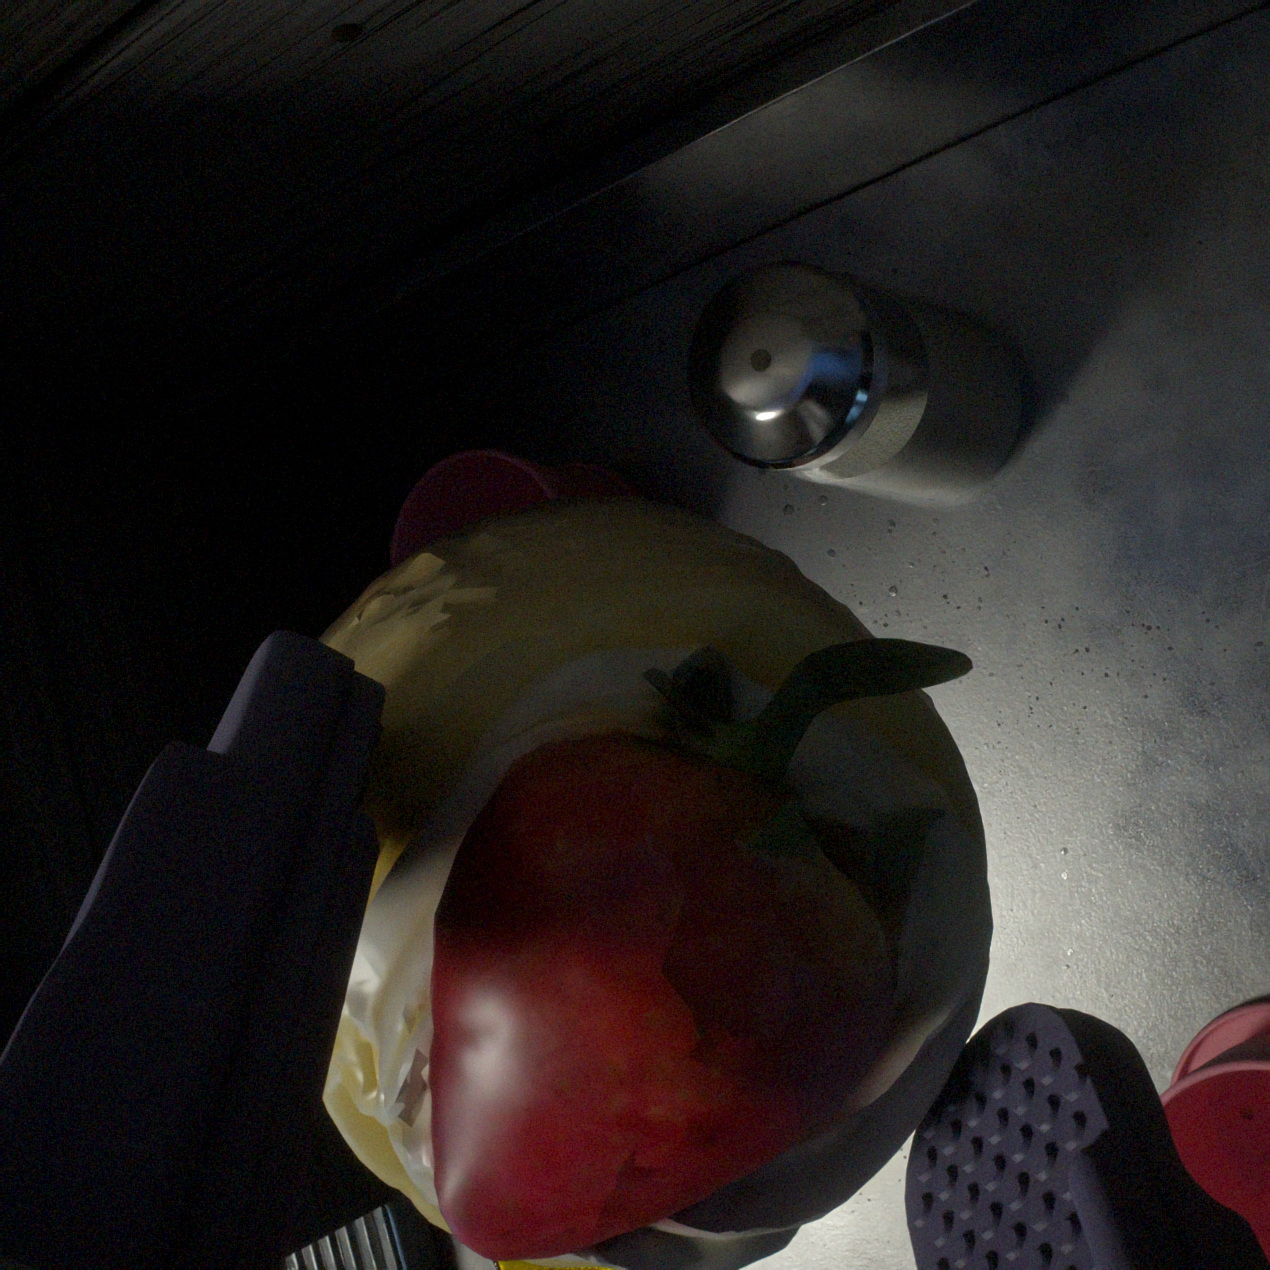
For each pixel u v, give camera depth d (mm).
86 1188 66
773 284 376
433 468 512
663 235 499
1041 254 470
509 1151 116
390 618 149
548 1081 113
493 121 414
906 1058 138
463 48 370
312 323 512
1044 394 472
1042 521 474
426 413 602
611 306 555
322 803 103
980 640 486
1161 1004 459
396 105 389
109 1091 71
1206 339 444
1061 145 465
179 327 497
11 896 437
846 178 491
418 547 532
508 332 555
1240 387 440
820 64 410
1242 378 439
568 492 499
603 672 131
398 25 350
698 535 153
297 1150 77
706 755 124
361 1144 139
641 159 442
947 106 452
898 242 495
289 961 88
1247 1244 118
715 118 428
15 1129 67
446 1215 121
